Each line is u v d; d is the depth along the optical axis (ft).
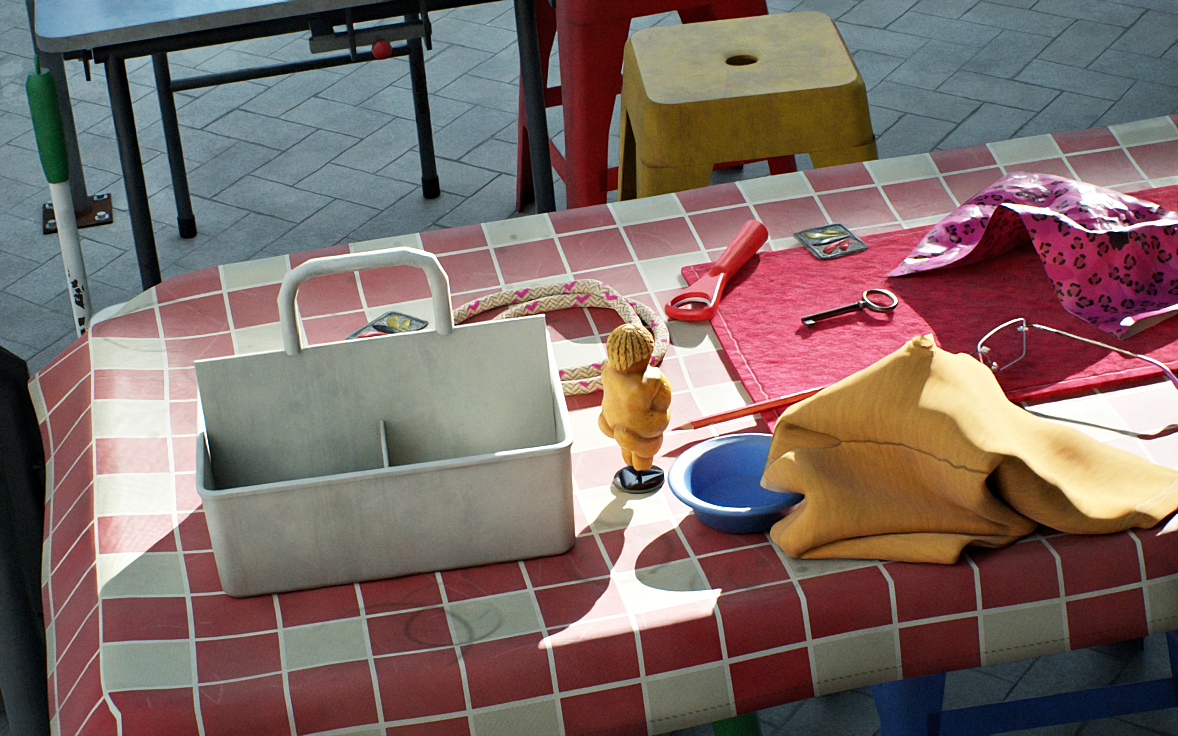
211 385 5.596
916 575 5.338
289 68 12.697
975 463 5.305
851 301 6.501
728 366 6.287
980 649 5.381
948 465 5.370
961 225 6.752
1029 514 5.406
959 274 6.583
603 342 6.447
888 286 6.557
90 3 8.978
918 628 5.348
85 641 5.458
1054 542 5.437
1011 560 5.373
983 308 6.412
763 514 5.522
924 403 5.442
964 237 6.729
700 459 5.755
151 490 5.944
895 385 5.494
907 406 5.456
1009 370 6.128
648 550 5.595
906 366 5.514
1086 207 6.744
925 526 5.424
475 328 5.614
